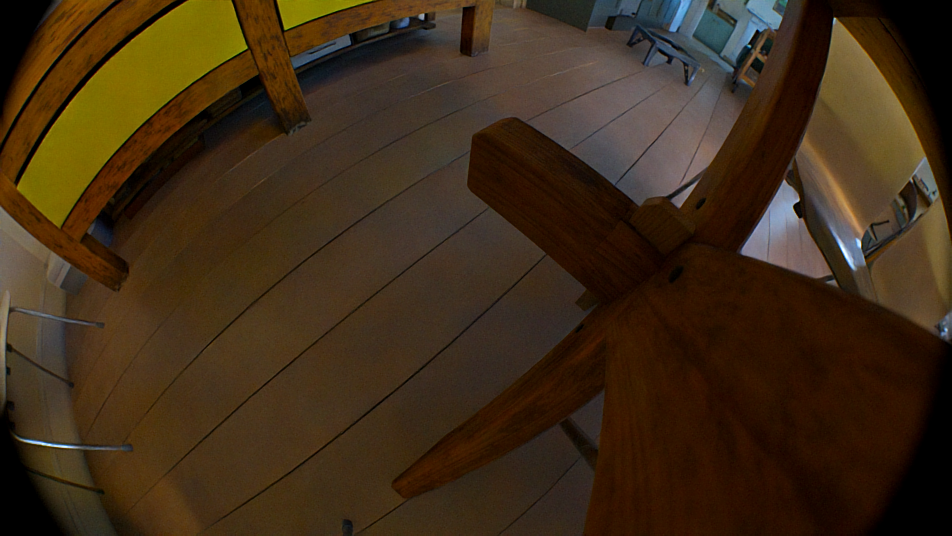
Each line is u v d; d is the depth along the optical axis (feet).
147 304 1.428
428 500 1.197
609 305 0.796
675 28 7.770
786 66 0.287
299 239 1.849
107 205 1.367
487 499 1.221
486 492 1.242
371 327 1.629
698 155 2.847
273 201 1.984
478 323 1.694
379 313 1.672
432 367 1.557
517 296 1.789
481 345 1.636
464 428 1.124
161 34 0.641
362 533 1.042
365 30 2.759
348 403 1.413
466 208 2.062
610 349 0.526
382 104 2.608
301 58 2.503
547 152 0.724
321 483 1.162
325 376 1.466
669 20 6.895
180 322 1.438
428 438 1.371
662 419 0.220
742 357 0.170
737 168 0.453
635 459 0.204
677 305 0.385
